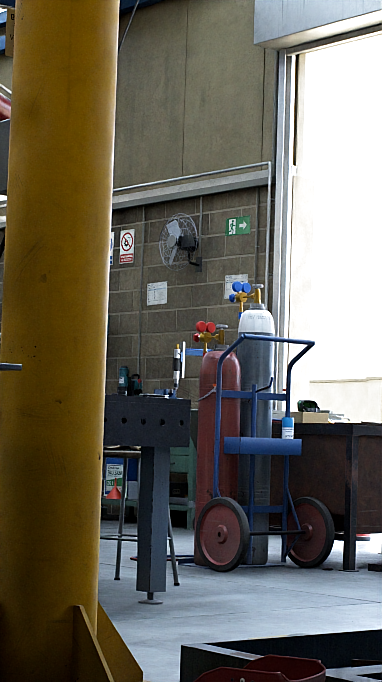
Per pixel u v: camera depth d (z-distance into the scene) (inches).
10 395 143.00
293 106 450.44
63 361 141.95
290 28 433.84
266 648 162.42
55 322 142.00
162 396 235.07
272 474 326.46
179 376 439.30
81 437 142.44
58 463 141.22
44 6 144.56
